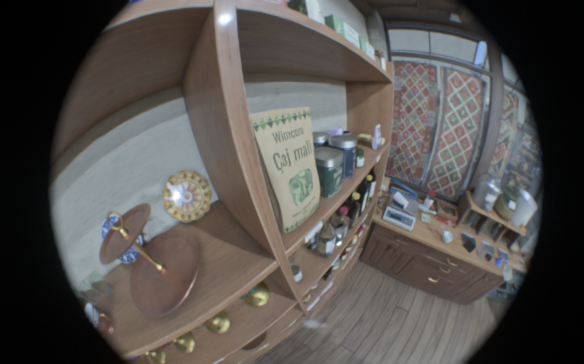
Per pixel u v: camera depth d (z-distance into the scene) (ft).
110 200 0.529
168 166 0.925
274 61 0.901
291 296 1.518
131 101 0.468
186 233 0.932
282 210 0.837
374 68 1.097
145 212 0.592
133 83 0.306
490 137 1.629
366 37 2.563
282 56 0.802
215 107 0.396
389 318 2.962
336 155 1.099
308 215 1.028
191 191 1.085
